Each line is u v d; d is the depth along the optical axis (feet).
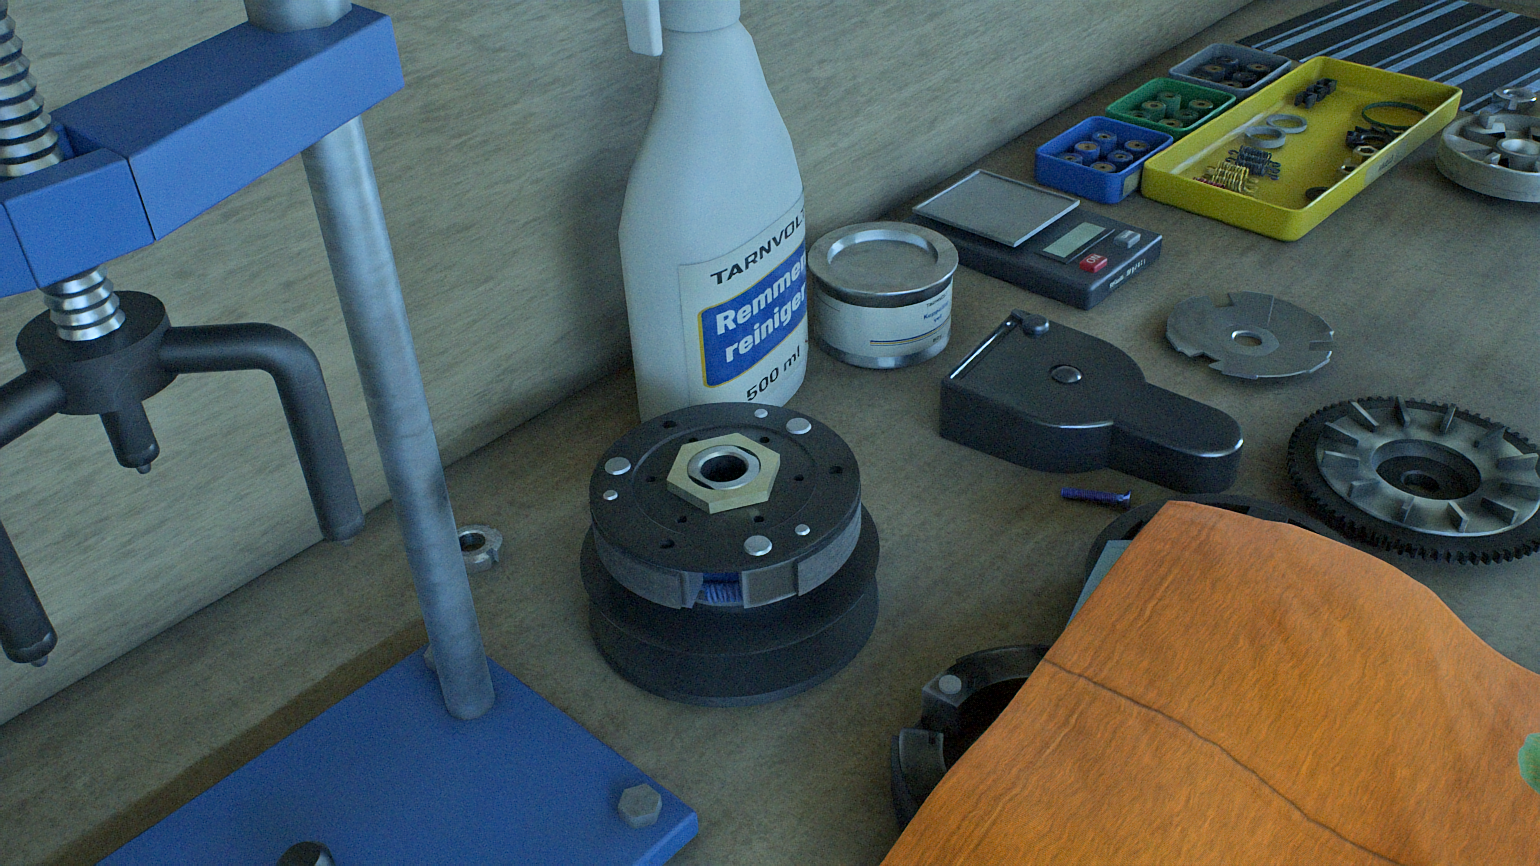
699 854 1.494
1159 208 2.715
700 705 1.656
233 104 0.995
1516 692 1.578
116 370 0.981
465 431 2.094
